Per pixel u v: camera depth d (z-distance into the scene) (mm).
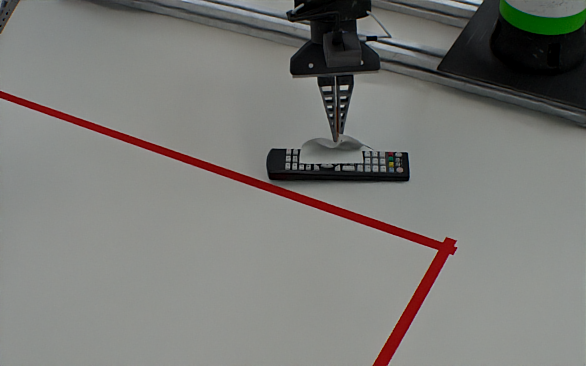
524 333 998
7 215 1200
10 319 1058
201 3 1514
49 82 1436
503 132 1270
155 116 1347
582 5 1241
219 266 1108
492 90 1321
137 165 1263
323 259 1106
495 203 1162
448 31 1477
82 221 1183
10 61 1494
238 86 1392
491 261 1085
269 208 1181
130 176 1246
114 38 1523
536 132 1266
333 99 1174
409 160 1236
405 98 1344
